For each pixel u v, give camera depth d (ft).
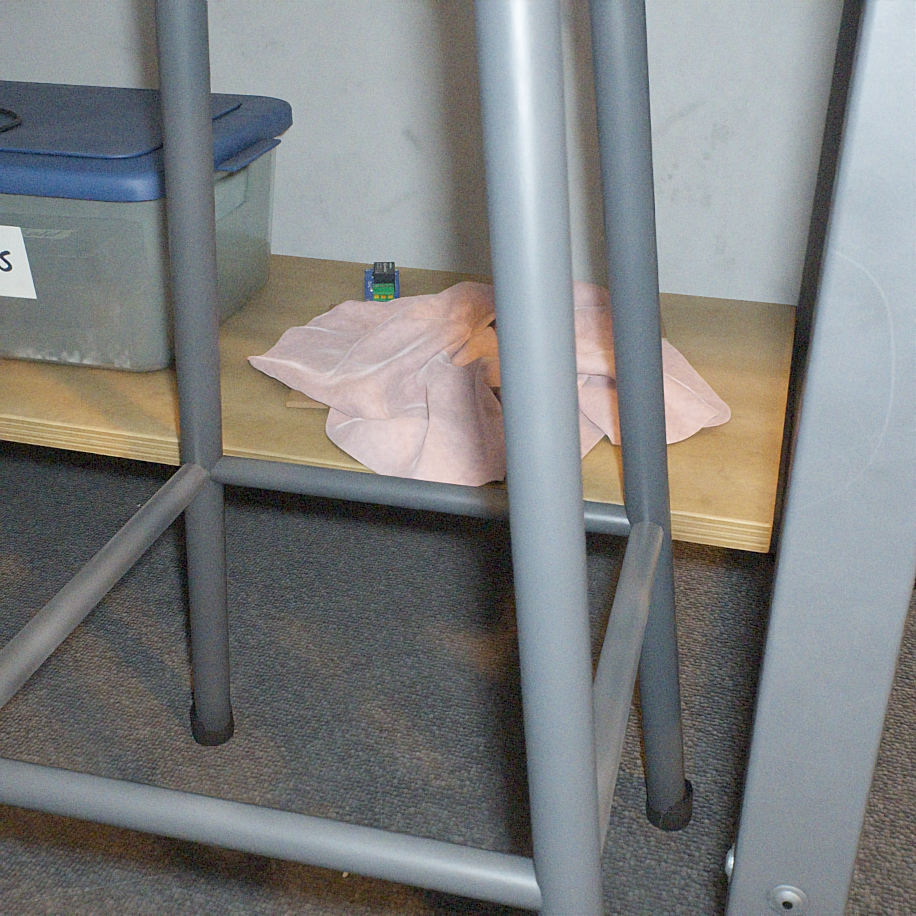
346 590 3.011
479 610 2.935
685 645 2.813
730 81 2.865
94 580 1.769
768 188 2.950
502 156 0.997
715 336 2.706
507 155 0.995
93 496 3.432
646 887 2.170
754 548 1.999
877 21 0.979
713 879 2.188
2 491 3.456
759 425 2.300
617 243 1.665
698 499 2.043
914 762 2.467
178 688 2.665
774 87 2.844
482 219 3.192
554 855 1.225
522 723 2.564
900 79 0.993
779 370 2.536
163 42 1.668
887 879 2.193
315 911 2.119
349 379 2.304
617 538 3.239
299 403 2.355
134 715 2.584
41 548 3.183
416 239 3.271
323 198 3.295
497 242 1.030
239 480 2.090
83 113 2.640
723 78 2.866
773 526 3.064
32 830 2.290
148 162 2.301
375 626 2.875
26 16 3.303
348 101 3.152
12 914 2.115
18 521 3.306
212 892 2.157
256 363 2.505
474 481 2.087
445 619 2.901
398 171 3.199
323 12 3.066
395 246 3.298
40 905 2.132
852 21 2.499
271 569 3.095
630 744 2.507
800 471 1.172
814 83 2.816
